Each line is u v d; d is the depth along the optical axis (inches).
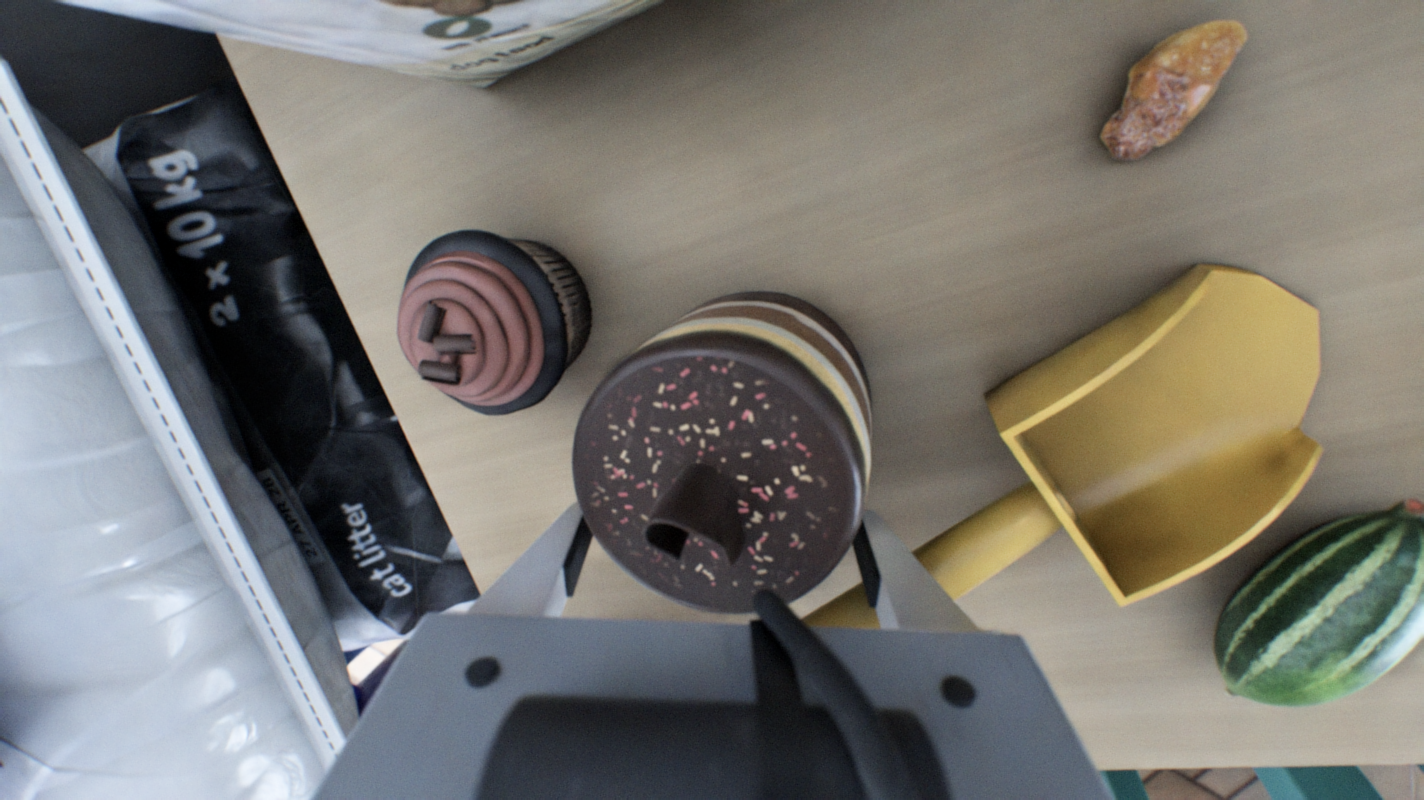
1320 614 7.24
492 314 8.01
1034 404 7.04
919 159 7.96
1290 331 7.46
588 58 8.60
